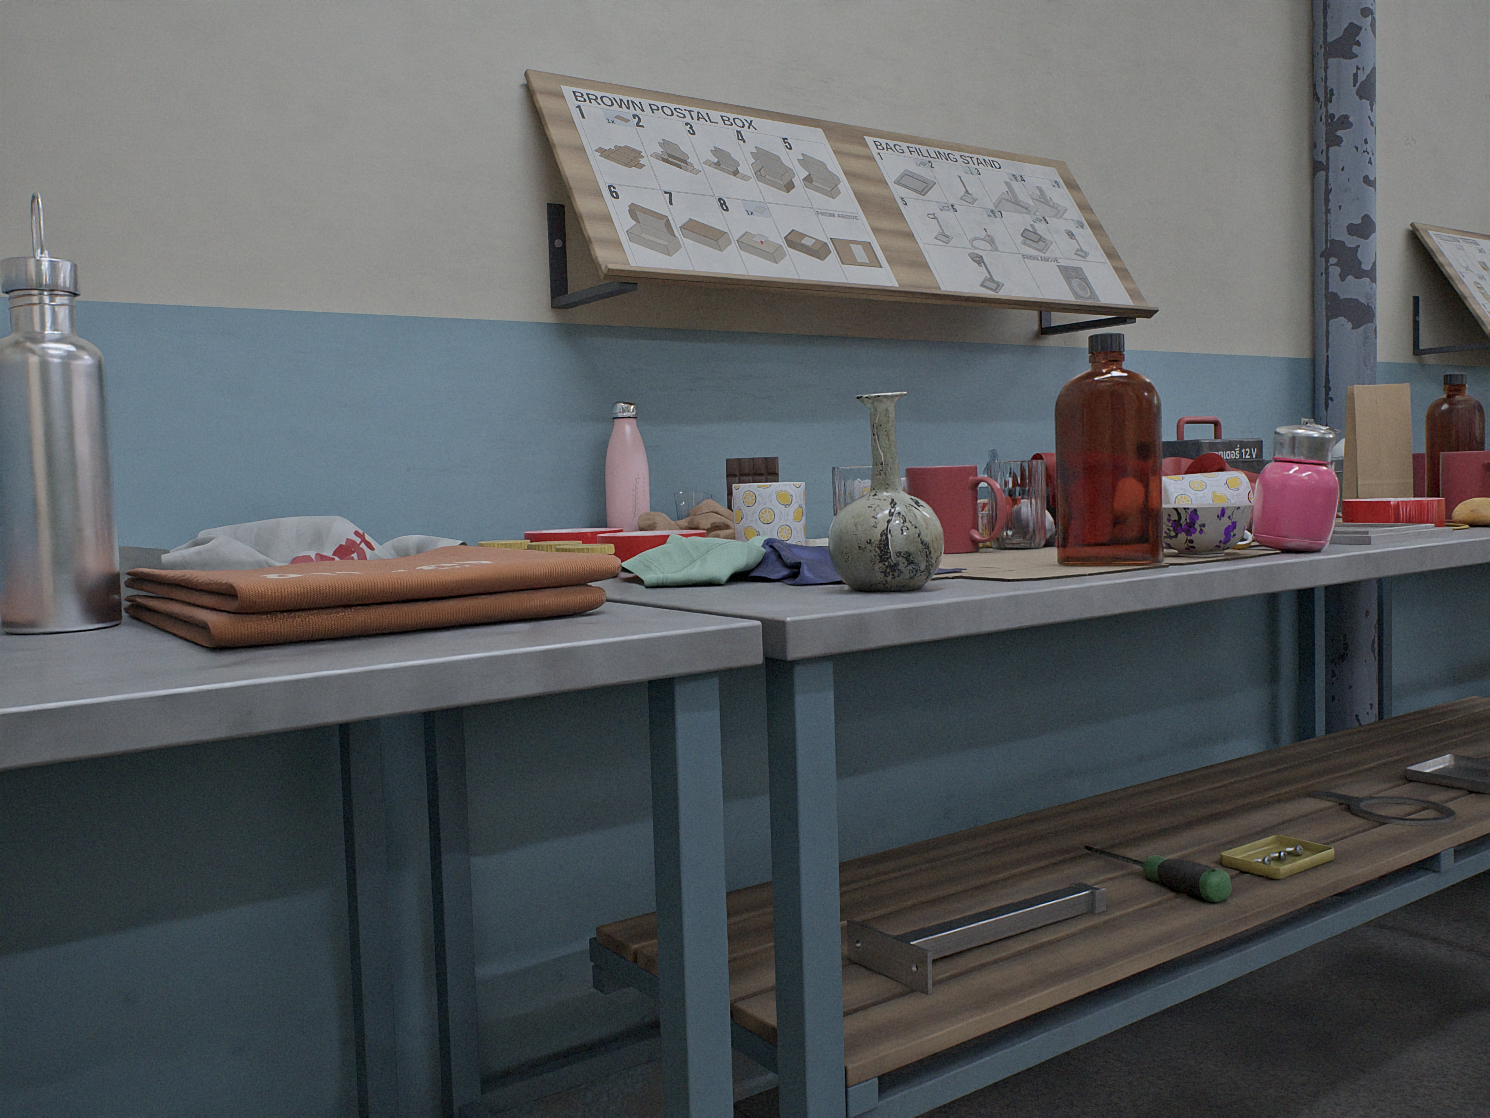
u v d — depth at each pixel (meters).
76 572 0.913
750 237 1.604
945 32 1.989
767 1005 1.043
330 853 1.467
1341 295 2.518
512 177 1.573
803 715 0.896
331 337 1.450
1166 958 1.146
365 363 1.474
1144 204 2.284
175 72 1.347
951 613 0.946
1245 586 1.162
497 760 1.585
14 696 0.626
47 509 0.902
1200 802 1.618
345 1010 1.483
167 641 0.839
